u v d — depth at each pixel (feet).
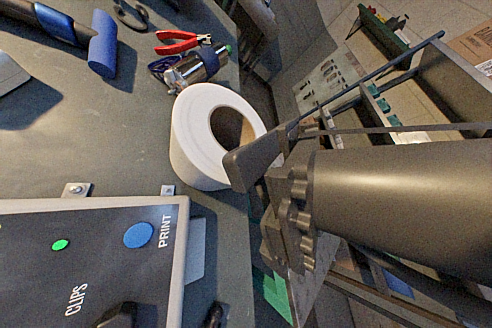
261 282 0.966
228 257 0.606
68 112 0.394
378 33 3.619
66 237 0.241
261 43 6.052
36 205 0.231
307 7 4.846
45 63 0.390
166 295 0.313
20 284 0.196
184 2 1.053
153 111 0.587
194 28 1.027
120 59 0.555
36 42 0.389
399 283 2.286
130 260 0.292
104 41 0.461
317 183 0.175
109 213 0.293
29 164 0.315
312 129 0.283
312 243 0.176
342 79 4.601
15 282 0.194
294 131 0.293
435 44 2.266
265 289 0.914
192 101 0.368
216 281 0.535
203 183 0.436
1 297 0.183
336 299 6.042
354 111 4.189
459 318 2.186
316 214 0.178
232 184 0.172
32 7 0.352
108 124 0.457
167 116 0.627
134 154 0.485
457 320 2.210
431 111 2.820
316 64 5.741
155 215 0.354
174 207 0.394
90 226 0.267
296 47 6.285
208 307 0.484
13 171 0.296
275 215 0.170
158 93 0.632
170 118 0.635
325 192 0.165
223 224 0.647
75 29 0.413
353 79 4.282
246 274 0.639
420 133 2.369
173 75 0.596
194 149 0.325
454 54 2.078
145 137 0.530
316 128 0.277
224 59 0.819
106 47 0.462
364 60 4.115
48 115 0.363
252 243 3.756
